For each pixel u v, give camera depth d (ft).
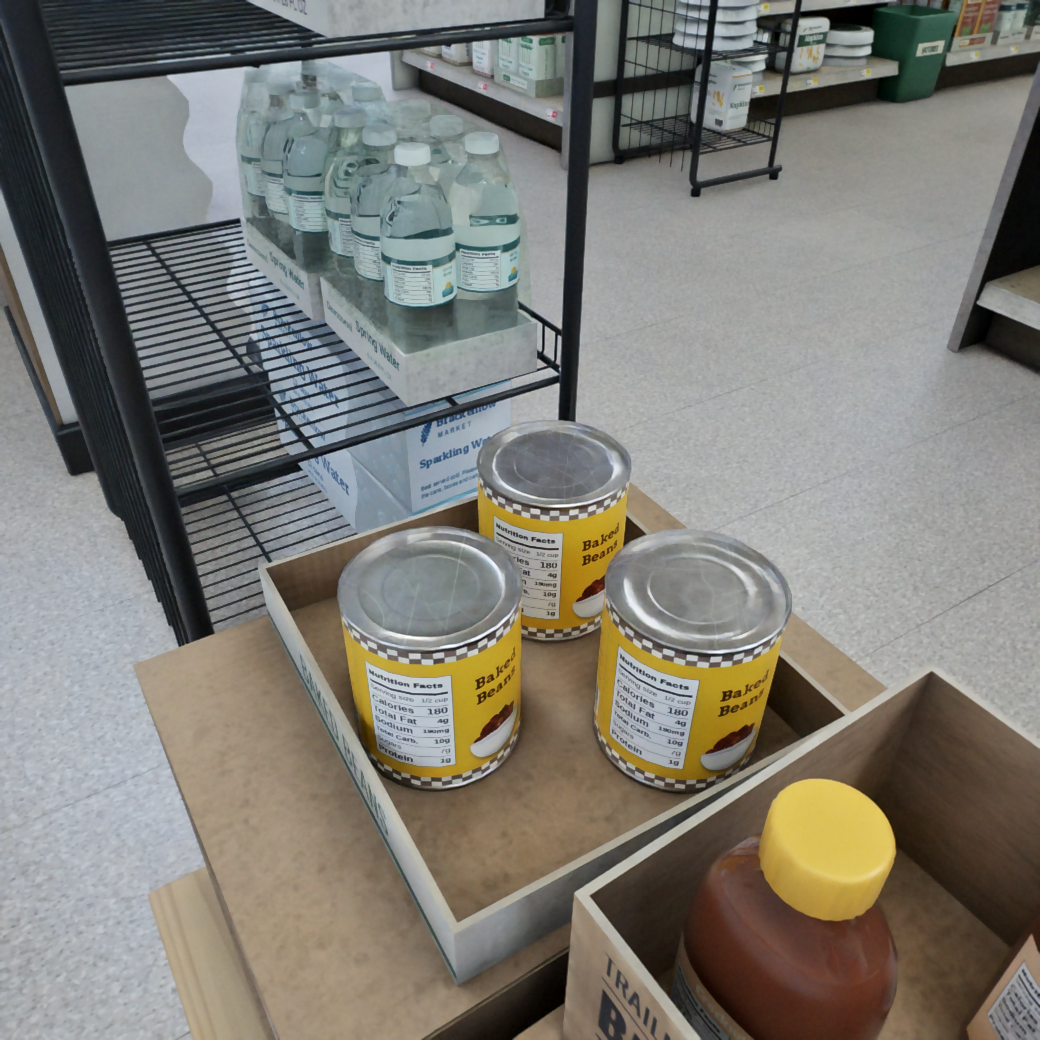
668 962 1.468
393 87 11.855
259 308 3.791
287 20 2.216
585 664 2.025
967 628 4.008
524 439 2.054
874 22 11.410
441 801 1.739
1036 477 4.943
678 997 1.221
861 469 4.990
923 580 4.261
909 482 4.896
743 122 8.920
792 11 10.231
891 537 4.516
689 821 1.235
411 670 1.551
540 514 1.855
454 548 1.744
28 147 2.289
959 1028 1.418
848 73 10.874
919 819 1.598
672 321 6.453
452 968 1.467
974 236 7.839
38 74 1.652
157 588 3.577
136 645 3.885
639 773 1.759
